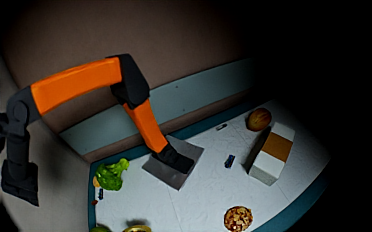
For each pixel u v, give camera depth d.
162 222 0.383
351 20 0.471
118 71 0.249
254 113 0.572
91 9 0.291
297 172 0.384
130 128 0.632
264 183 0.401
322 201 0.586
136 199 0.465
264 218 0.313
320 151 0.395
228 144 0.575
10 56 0.192
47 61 0.315
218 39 0.512
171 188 0.482
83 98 0.467
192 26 0.449
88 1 0.269
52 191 0.329
